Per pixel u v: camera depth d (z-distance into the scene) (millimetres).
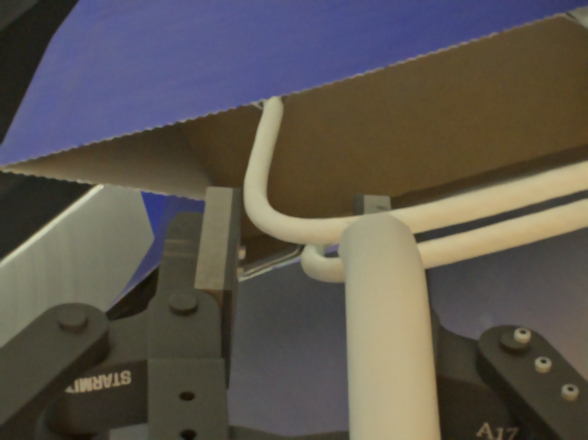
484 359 269
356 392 110
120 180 387
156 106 392
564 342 767
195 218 309
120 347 274
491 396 270
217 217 302
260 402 761
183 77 416
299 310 773
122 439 757
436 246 274
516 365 266
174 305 274
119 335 277
